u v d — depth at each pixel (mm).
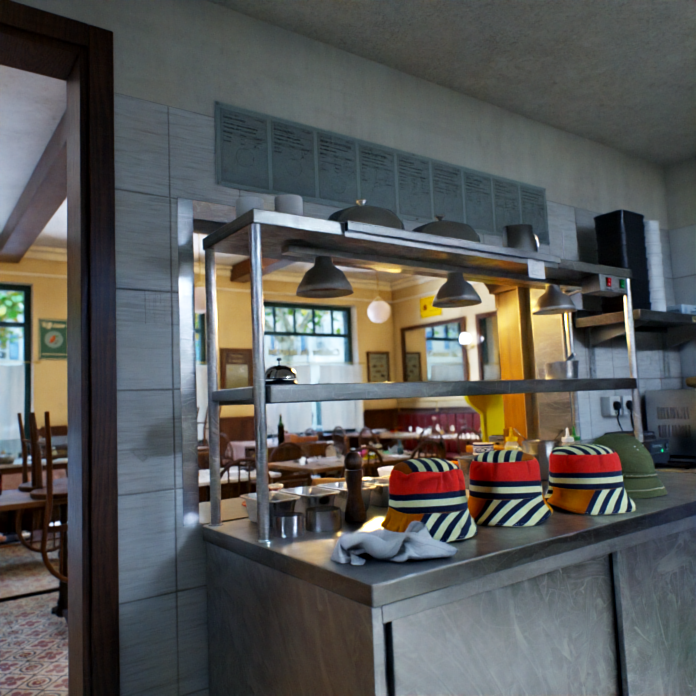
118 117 1557
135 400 1515
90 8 1542
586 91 2349
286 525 1373
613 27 1942
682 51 2098
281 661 1235
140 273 1552
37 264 6667
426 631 1103
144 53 1612
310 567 1144
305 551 1237
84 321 1462
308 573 1150
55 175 4178
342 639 1067
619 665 1426
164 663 1496
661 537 1541
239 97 1765
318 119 1921
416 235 1655
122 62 1576
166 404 1559
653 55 2115
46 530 3146
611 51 2079
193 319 1620
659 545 1532
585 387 2062
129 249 1541
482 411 4835
